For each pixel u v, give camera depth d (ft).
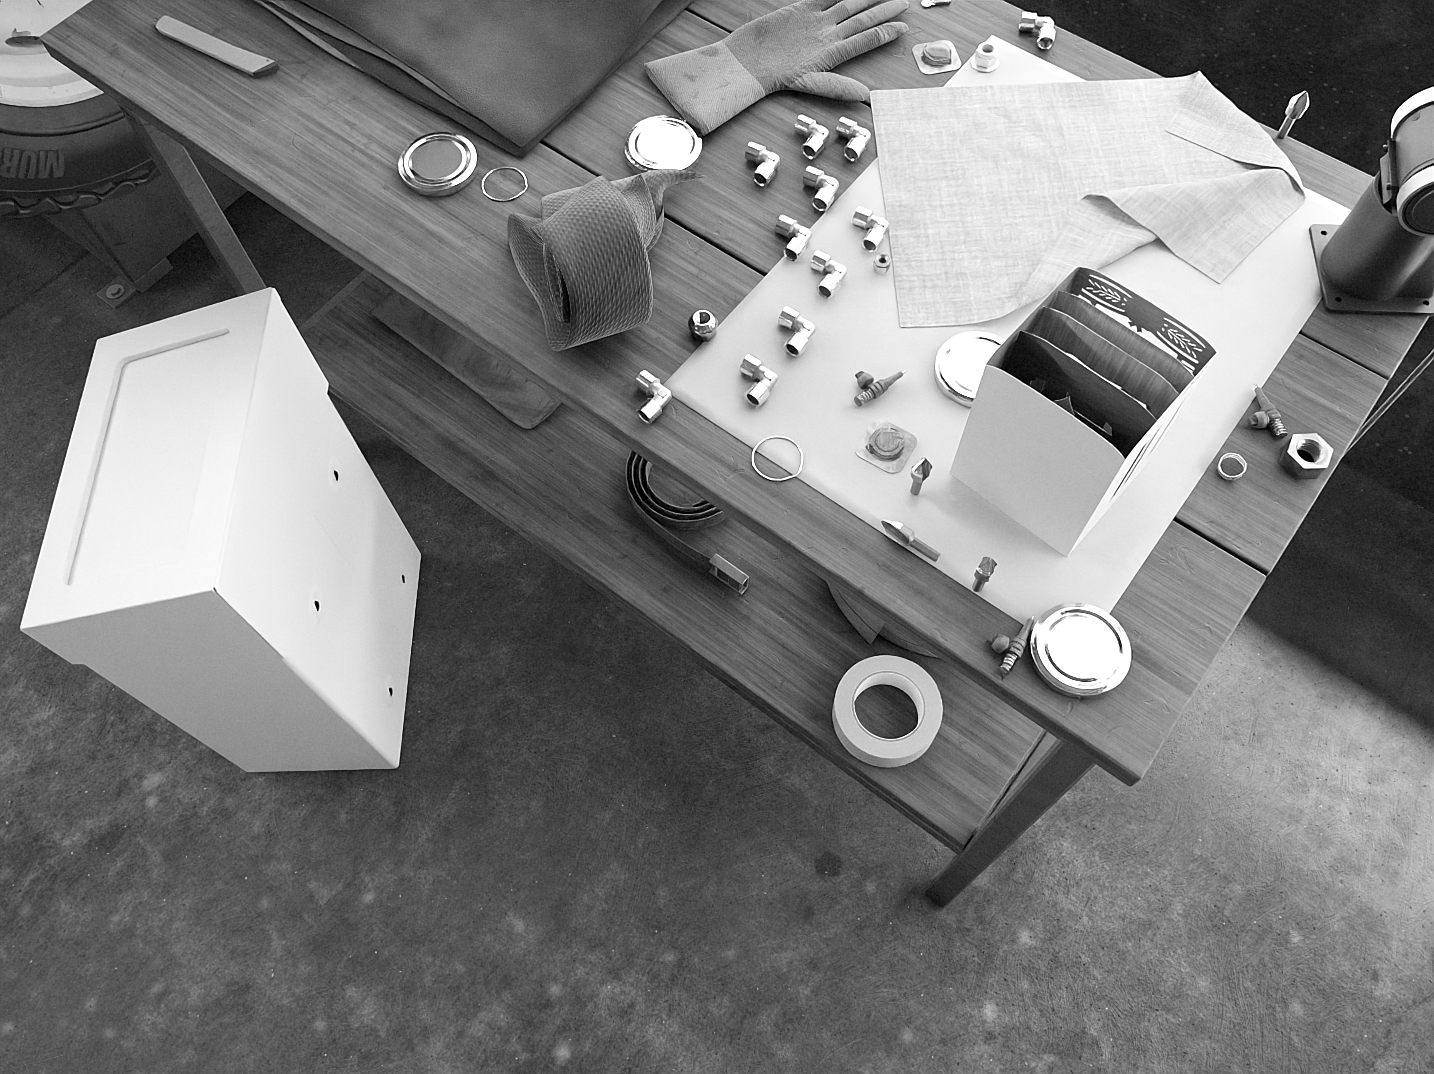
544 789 5.181
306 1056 4.709
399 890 4.996
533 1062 4.684
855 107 3.426
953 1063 4.655
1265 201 3.216
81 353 6.295
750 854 5.038
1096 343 2.470
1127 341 2.490
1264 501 2.818
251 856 5.072
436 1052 4.707
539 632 5.519
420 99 3.437
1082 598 2.711
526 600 5.594
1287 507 2.809
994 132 3.364
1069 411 2.460
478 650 5.484
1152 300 3.091
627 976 4.824
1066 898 4.932
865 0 3.569
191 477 3.642
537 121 3.367
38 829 5.142
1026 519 2.763
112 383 3.962
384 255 3.209
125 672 4.008
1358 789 5.117
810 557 2.777
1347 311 3.055
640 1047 4.702
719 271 3.163
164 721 5.355
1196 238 3.172
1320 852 4.998
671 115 3.425
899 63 3.505
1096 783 5.149
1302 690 5.324
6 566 5.726
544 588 5.621
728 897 4.959
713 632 4.449
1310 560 5.615
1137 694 2.606
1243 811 5.083
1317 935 4.848
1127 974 4.793
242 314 3.851
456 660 5.463
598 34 3.493
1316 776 5.146
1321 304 3.078
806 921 4.909
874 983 4.795
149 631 3.641
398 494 5.868
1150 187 3.216
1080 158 3.314
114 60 3.571
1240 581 2.725
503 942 4.893
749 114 3.421
